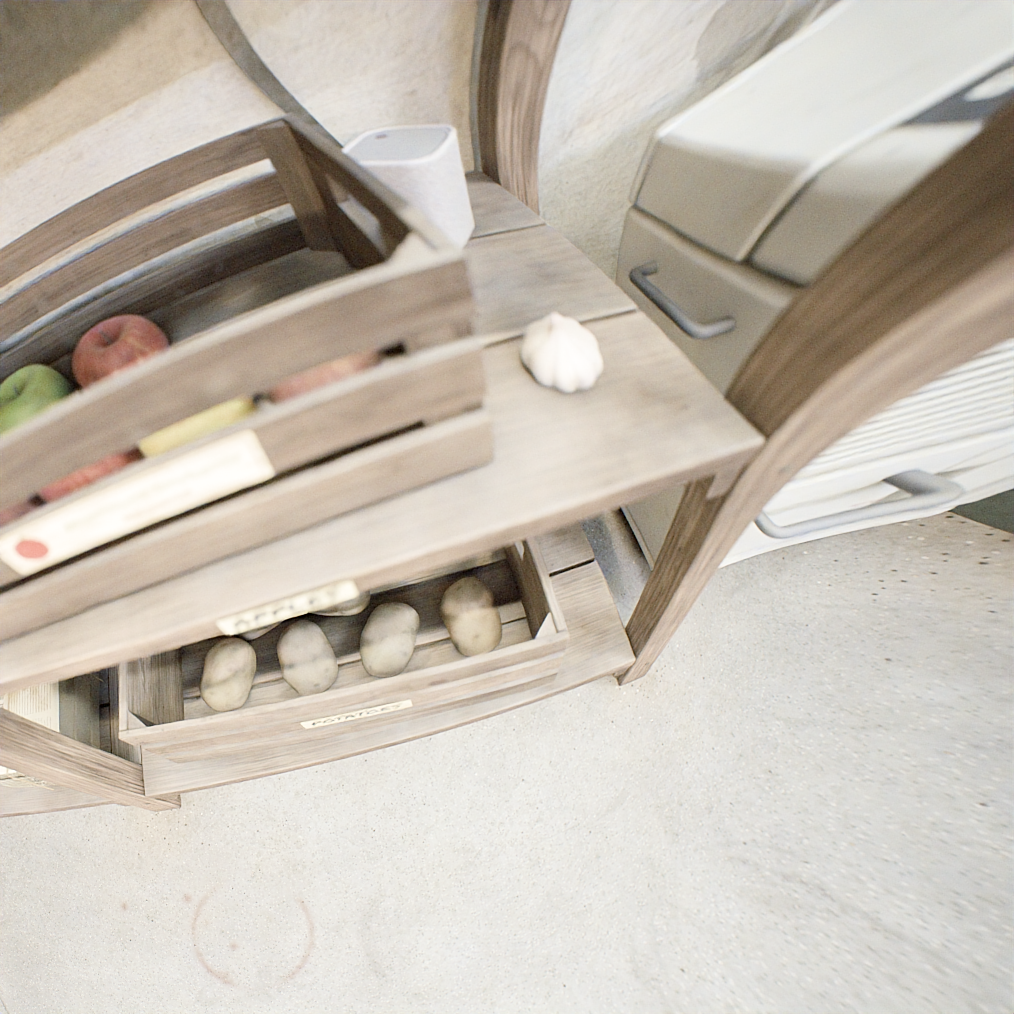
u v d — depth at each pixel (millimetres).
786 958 464
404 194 368
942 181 186
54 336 506
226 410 329
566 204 519
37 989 747
